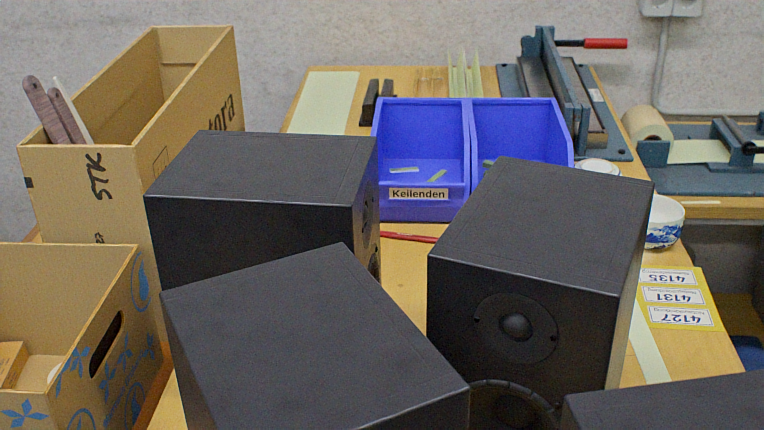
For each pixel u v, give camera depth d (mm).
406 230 1205
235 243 760
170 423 854
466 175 1171
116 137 1334
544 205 713
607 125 1516
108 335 954
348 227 733
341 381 513
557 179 757
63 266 1054
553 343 636
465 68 1692
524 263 630
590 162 1280
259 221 743
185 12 1894
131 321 1008
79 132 1135
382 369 522
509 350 659
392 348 541
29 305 1093
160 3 1886
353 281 613
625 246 649
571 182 751
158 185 764
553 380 654
